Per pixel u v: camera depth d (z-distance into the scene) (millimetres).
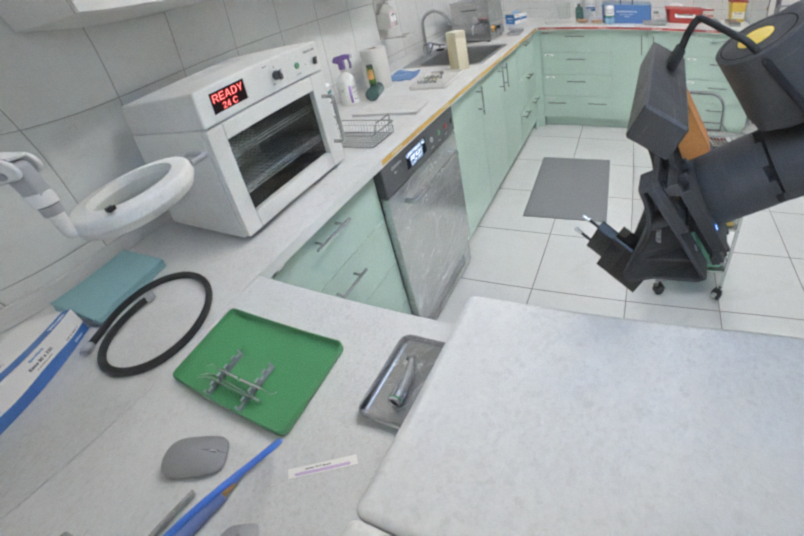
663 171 278
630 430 168
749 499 132
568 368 207
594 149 3099
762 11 2770
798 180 217
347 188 1144
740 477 139
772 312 1516
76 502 454
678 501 136
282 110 1232
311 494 437
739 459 144
